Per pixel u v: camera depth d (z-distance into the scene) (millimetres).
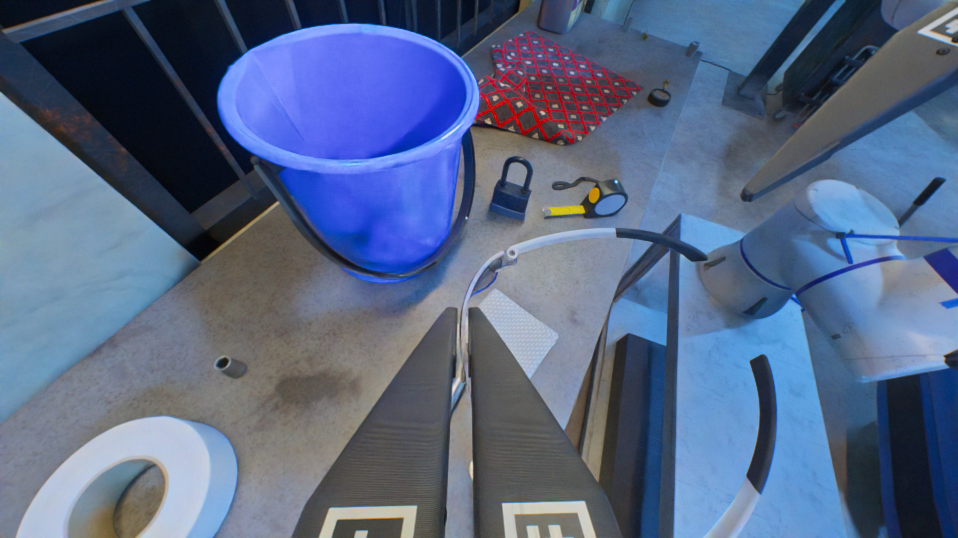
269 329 476
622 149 775
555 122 798
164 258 486
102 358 435
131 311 479
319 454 402
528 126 752
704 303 803
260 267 526
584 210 644
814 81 2200
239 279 512
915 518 877
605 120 830
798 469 626
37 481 364
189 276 506
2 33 303
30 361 403
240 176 559
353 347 474
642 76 964
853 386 1429
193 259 526
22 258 356
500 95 760
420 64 447
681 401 672
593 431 1095
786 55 2342
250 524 362
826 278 592
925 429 951
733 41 3198
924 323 496
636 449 987
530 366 475
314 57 428
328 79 456
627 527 884
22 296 370
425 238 466
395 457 81
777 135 2406
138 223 436
